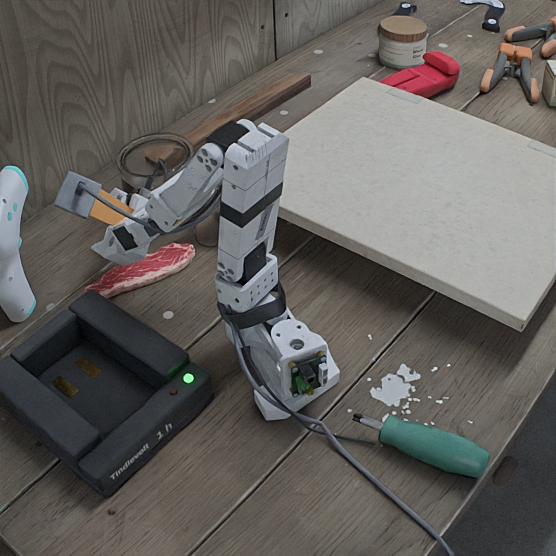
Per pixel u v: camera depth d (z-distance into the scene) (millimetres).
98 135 965
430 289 807
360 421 661
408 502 620
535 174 849
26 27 787
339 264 839
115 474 621
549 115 1064
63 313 727
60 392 702
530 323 764
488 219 791
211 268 841
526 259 744
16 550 590
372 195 825
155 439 650
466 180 842
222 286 665
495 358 732
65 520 613
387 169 860
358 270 832
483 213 798
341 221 794
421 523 599
